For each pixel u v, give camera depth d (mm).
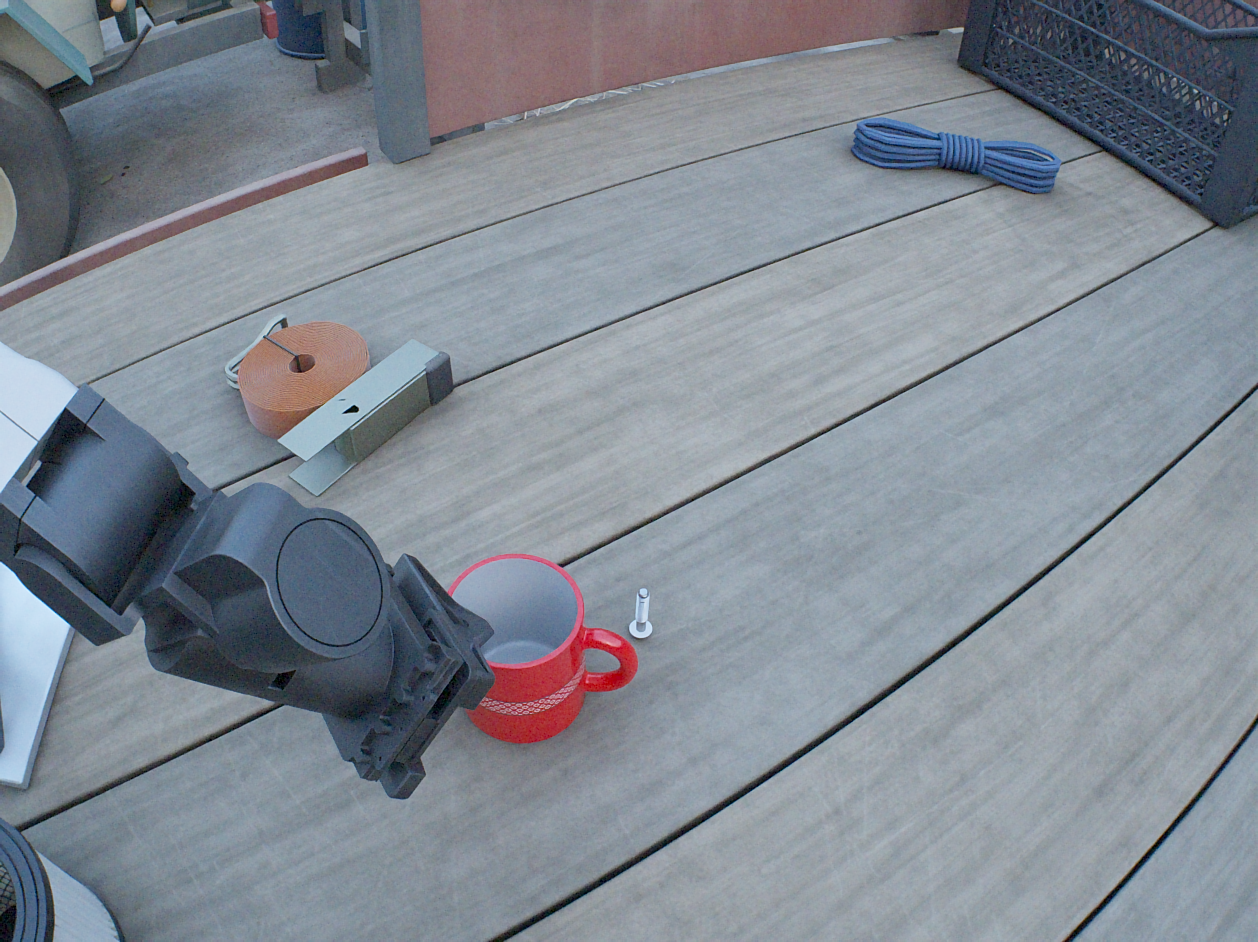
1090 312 921
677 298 894
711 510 710
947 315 895
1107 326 906
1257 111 961
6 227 1782
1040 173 1065
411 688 417
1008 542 700
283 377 739
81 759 530
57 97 1911
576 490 717
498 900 500
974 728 589
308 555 327
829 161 1099
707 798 552
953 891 510
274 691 386
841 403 798
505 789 549
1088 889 507
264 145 2547
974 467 754
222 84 2888
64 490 315
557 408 777
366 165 1117
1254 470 772
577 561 672
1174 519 724
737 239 963
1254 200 1110
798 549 688
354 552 345
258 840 510
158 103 2805
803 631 639
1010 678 616
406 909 491
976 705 601
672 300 892
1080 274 971
